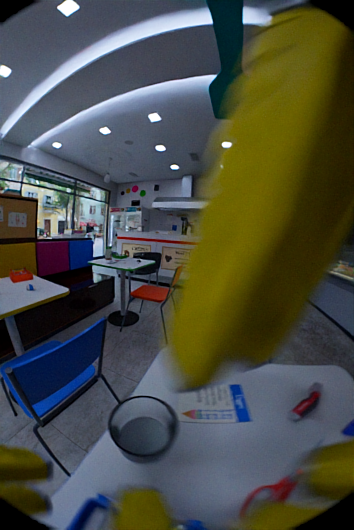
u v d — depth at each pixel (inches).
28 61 21.47
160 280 128.76
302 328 67.24
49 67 30.85
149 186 218.42
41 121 65.06
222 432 7.27
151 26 21.81
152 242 126.63
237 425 7.68
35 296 24.49
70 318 58.87
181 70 42.67
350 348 42.86
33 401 9.79
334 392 7.94
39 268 57.45
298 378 11.11
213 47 28.48
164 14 16.24
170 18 18.16
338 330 59.32
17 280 28.95
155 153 135.41
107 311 79.06
